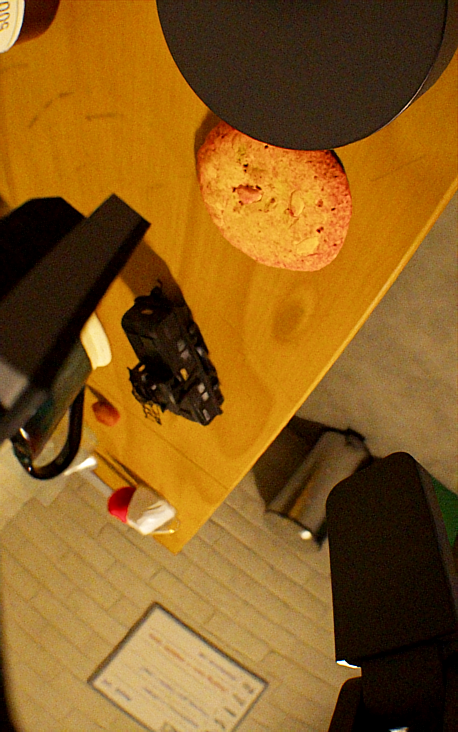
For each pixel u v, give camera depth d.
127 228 0.050
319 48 0.087
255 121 0.112
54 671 1.430
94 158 0.219
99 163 0.220
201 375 0.276
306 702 1.481
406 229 0.139
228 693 1.470
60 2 0.154
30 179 0.277
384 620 0.060
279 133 0.110
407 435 1.588
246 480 1.978
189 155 0.178
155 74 0.157
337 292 0.180
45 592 1.593
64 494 1.823
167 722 1.378
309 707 1.470
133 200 0.224
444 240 0.991
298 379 0.240
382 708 0.051
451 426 1.398
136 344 0.265
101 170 0.223
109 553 1.722
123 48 0.156
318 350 0.213
